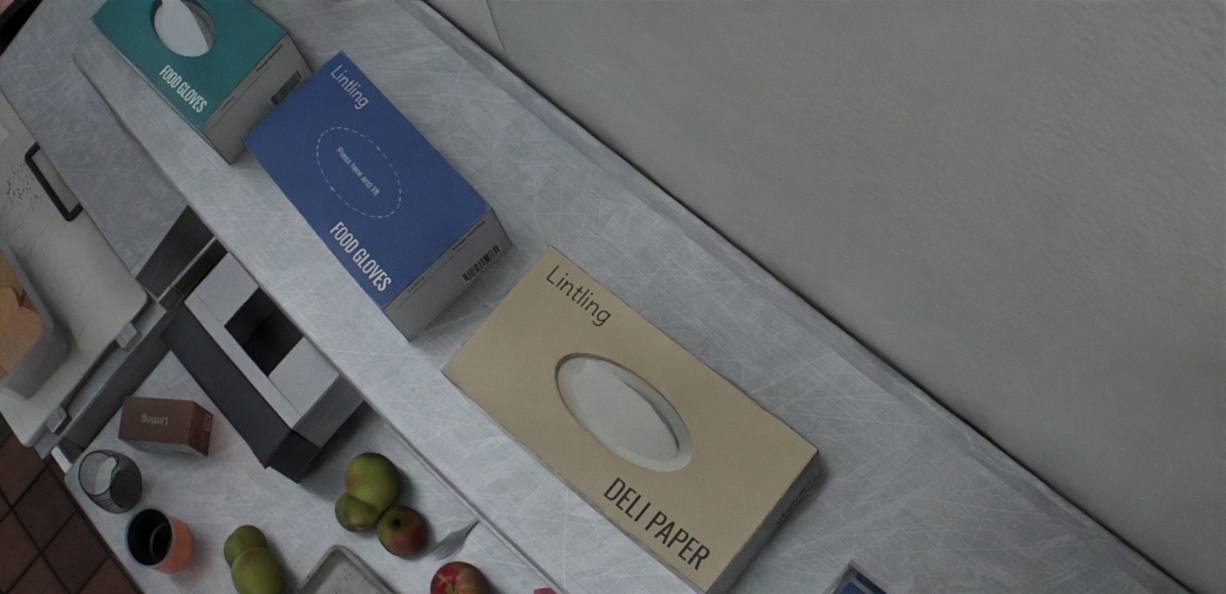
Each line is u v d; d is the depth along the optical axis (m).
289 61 1.053
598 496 0.848
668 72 0.796
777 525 0.905
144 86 1.096
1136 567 0.864
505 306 0.912
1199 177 0.473
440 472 0.930
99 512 1.470
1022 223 0.612
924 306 0.796
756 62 0.689
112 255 1.625
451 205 0.949
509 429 0.869
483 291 0.998
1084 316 0.642
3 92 1.659
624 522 0.840
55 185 1.680
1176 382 0.623
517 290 0.918
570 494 0.923
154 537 1.455
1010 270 0.664
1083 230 0.573
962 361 0.824
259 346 1.557
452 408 0.953
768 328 0.984
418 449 0.938
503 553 1.467
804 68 0.652
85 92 1.628
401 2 1.112
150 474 1.499
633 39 0.795
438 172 0.963
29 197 1.671
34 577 2.273
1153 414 0.673
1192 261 0.524
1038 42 0.484
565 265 0.926
